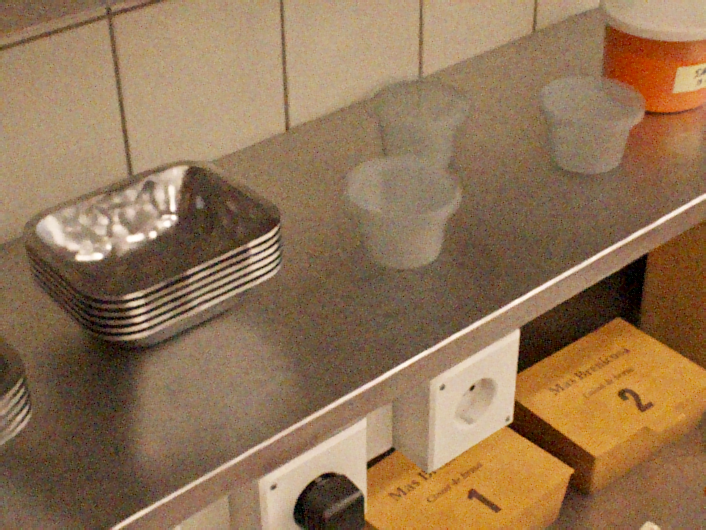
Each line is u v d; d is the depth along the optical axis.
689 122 1.021
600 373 1.313
